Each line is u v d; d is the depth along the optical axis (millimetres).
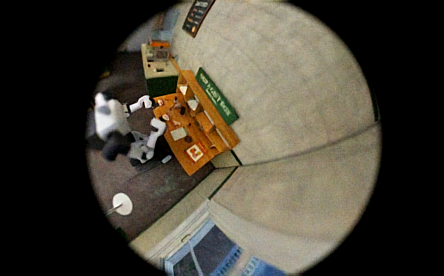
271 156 768
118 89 607
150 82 704
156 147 1042
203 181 1417
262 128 691
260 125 689
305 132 474
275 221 255
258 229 253
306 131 466
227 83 659
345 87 161
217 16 249
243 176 854
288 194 350
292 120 503
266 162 824
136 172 773
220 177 1165
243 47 398
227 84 665
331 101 266
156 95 999
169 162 1254
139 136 556
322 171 292
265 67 421
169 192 1051
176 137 878
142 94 1093
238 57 469
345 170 173
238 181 817
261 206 390
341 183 157
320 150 412
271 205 357
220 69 612
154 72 676
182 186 1250
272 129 638
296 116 471
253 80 524
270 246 149
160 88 949
